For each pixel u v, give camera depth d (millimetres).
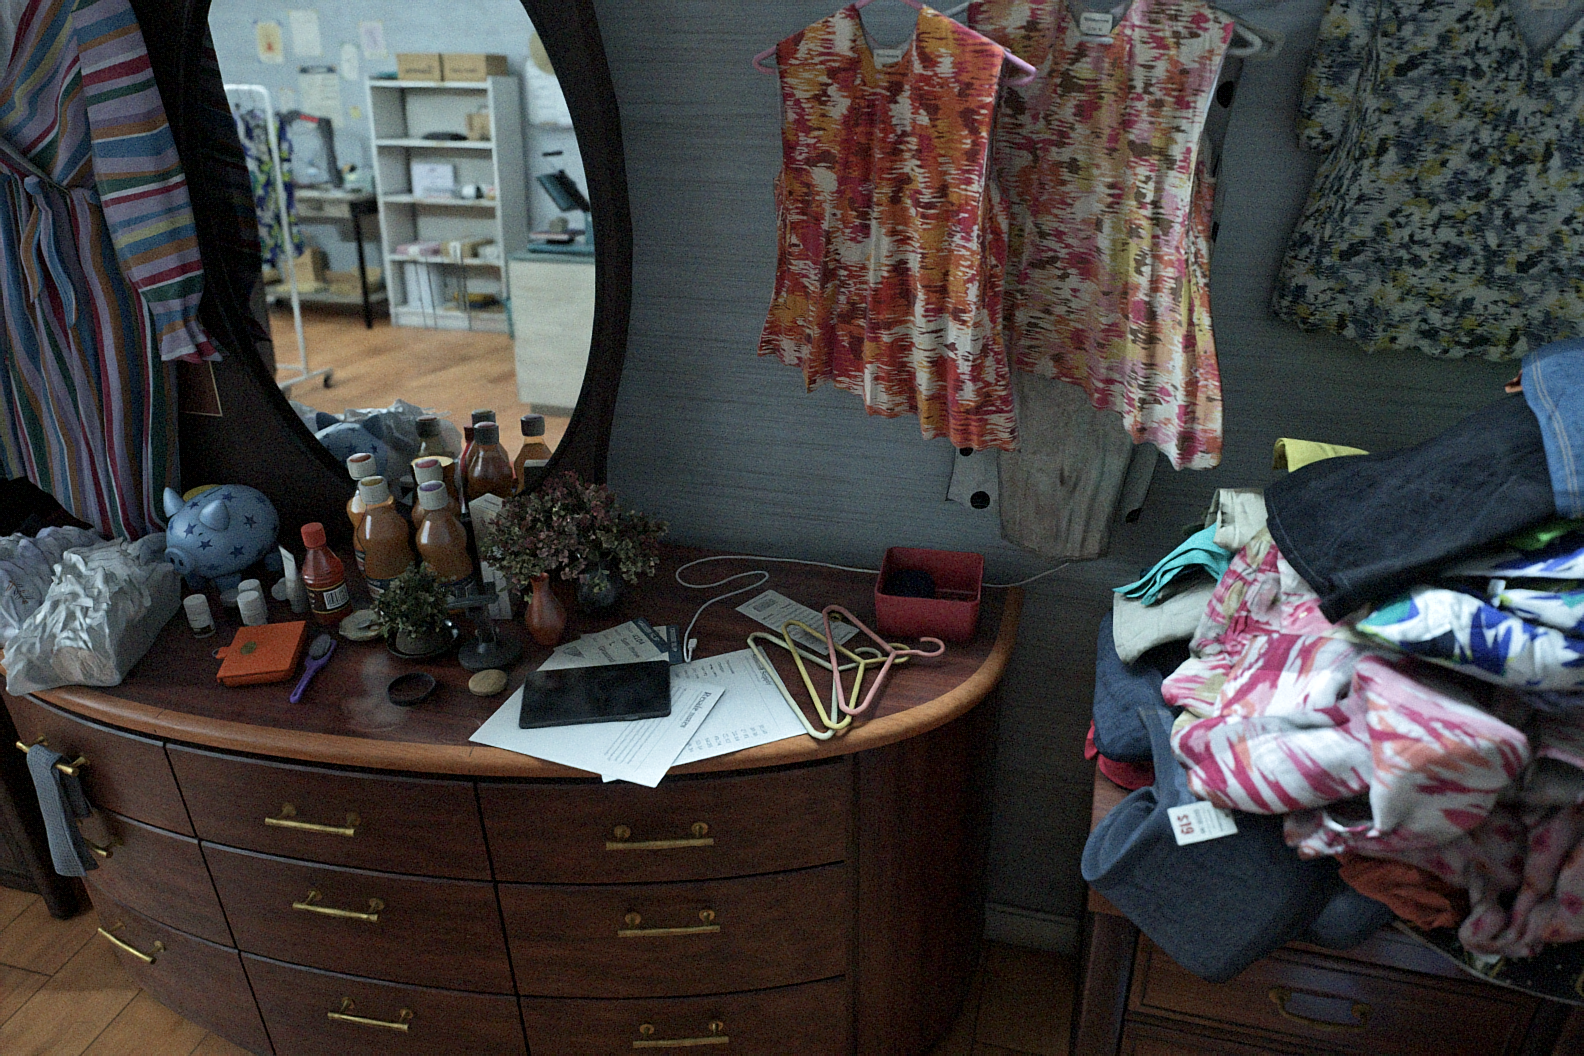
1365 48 1362
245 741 1566
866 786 1612
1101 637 1573
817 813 1585
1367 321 1490
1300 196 1507
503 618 1803
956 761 1690
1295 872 1189
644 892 1619
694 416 1905
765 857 1606
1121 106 1379
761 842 1592
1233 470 1703
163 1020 2144
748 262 1753
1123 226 1433
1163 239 1406
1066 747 2017
